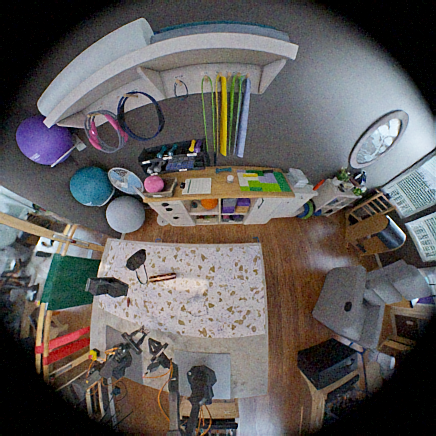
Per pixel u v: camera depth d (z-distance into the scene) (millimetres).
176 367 236
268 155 939
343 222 1558
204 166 893
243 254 721
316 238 1455
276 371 563
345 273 813
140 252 714
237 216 1487
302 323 861
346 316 477
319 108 434
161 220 1707
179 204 1013
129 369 261
